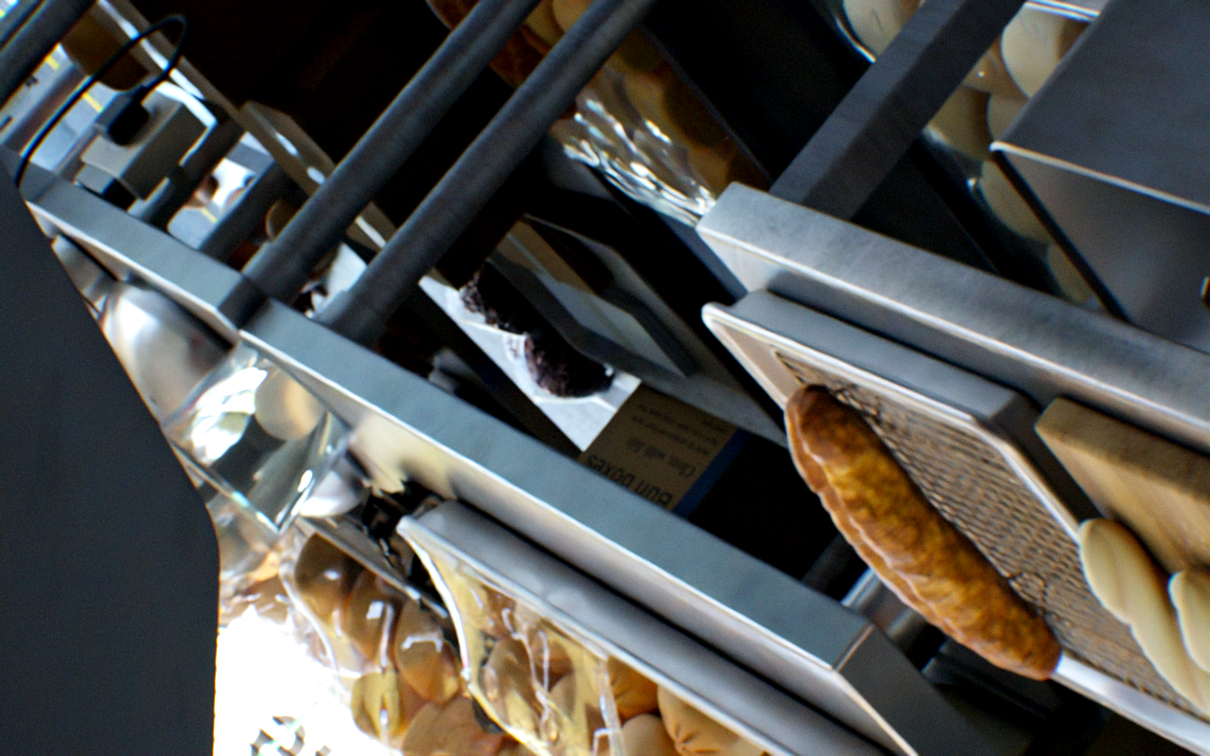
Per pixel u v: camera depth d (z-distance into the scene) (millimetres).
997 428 1220
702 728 1803
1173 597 1193
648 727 1868
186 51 3193
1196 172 1306
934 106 1409
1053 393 1213
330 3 3266
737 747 1806
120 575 98
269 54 3244
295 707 10223
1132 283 1447
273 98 3279
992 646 1454
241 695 10085
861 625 1564
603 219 3398
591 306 3747
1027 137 1395
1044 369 1194
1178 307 1429
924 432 1408
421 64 3307
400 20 3276
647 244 3350
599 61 2186
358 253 3812
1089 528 1215
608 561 1793
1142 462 1151
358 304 2133
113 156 2405
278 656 10122
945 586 1423
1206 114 1326
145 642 99
